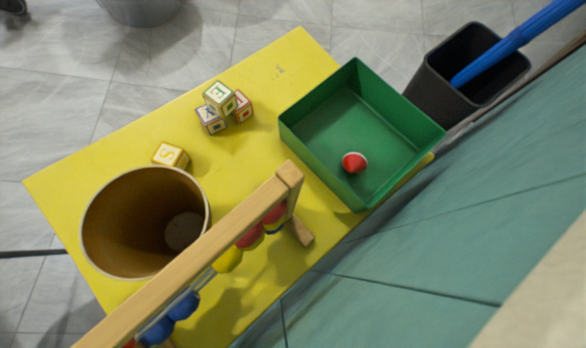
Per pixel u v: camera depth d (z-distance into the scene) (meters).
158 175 0.399
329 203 0.539
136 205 0.426
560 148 0.235
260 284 0.482
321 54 0.659
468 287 0.153
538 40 1.397
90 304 0.895
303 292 0.538
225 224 0.261
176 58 1.218
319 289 0.443
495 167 0.319
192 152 0.553
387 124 0.604
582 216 0.118
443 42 0.721
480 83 0.834
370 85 0.575
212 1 1.336
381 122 0.605
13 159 1.025
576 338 0.080
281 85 0.622
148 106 1.133
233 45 1.267
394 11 1.403
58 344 0.858
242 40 1.280
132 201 0.416
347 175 0.558
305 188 0.546
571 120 0.278
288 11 1.356
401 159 0.579
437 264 0.204
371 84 0.572
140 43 1.227
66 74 1.151
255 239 0.319
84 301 0.896
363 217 0.536
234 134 0.574
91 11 1.259
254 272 0.488
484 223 0.208
